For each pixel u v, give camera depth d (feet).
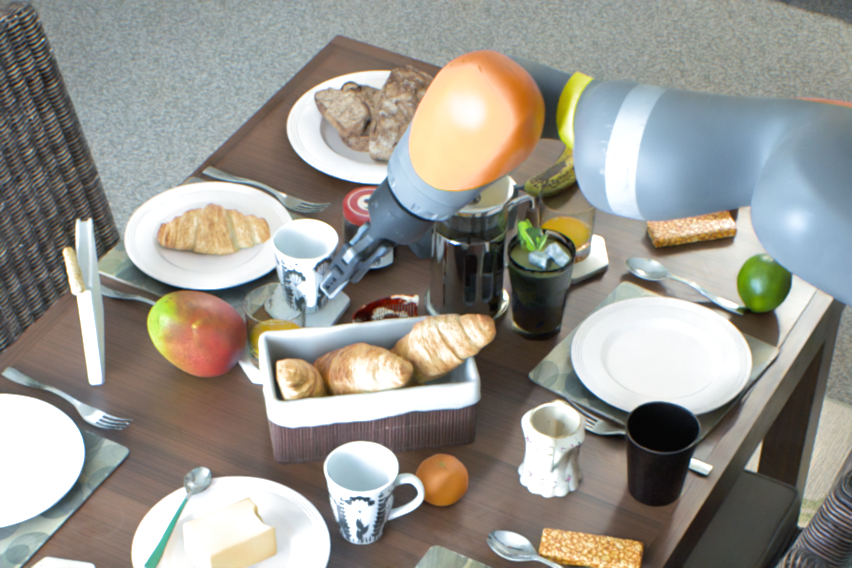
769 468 10.287
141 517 7.907
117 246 9.041
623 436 8.243
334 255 8.531
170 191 9.217
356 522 7.684
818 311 8.794
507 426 8.279
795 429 10.031
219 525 7.629
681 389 8.385
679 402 8.285
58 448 8.073
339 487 7.562
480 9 15.041
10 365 8.514
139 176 13.596
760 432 8.487
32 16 9.514
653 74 14.472
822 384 9.914
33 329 8.674
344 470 7.783
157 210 9.134
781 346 8.633
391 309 8.601
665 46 14.720
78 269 8.100
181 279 8.796
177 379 8.460
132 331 8.669
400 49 14.668
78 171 9.984
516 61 7.216
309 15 14.968
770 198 6.412
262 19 14.926
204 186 9.248
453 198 7.245
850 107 6.629
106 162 13.702
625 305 8.694
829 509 7.440
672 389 8.384
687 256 9.048
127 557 7.760
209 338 8.212
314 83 9.957
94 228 10.171
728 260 9.030
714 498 8.141
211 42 14.712
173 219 8.964
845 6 15.106
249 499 7.727
